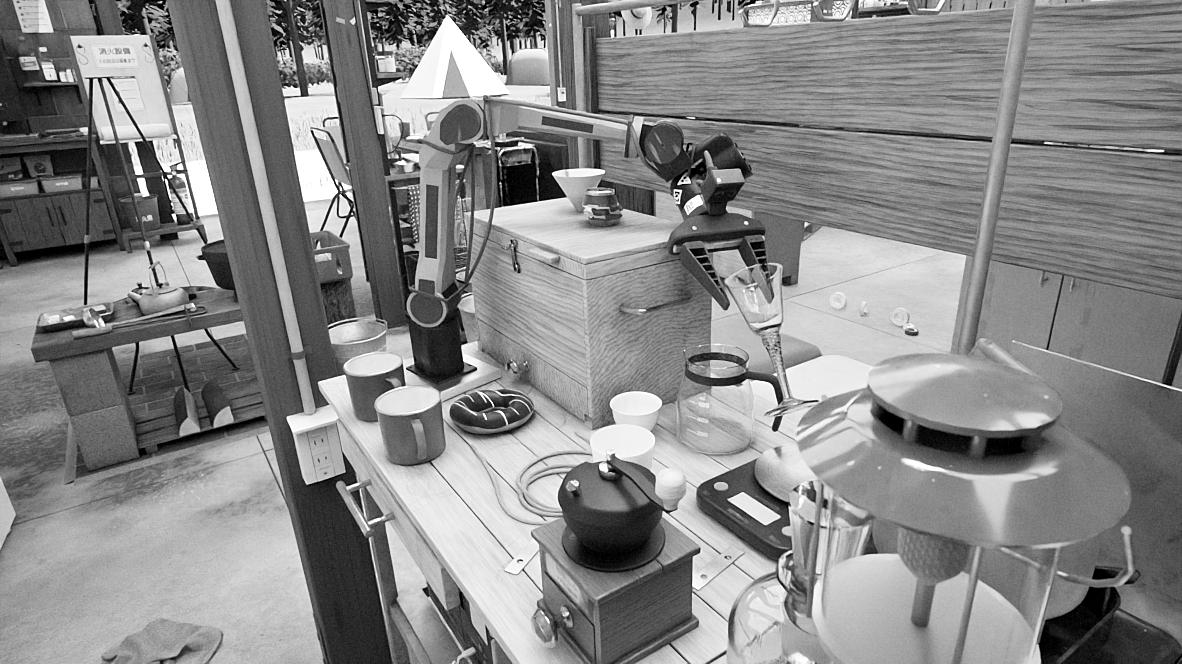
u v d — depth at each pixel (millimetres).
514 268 1061
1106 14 673
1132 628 530
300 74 28208
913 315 3486
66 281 4592
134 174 5569
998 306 2547
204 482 2287
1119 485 252
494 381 1153
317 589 1378
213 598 1782
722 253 3939
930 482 246
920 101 847
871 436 269
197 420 2545
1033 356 712
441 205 1026
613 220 1054
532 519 803
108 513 2143
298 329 1199
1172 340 2129
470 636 1125
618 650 597
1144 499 658
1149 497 654
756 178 1097
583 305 927
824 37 937
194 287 3196
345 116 3211
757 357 1664
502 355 1196
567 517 590
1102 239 721
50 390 3000
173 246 5426
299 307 1202
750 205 1122
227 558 1926
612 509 566
